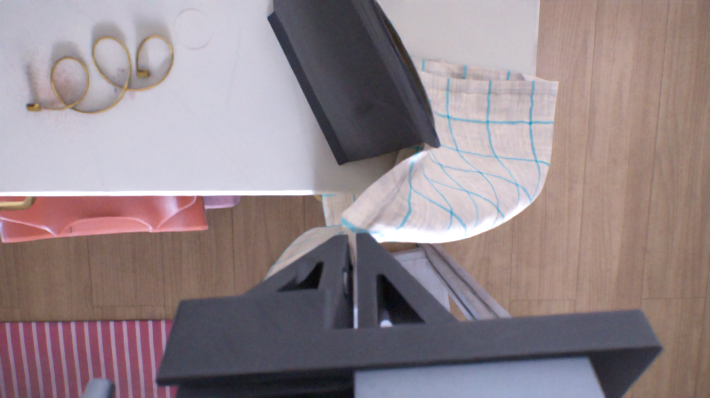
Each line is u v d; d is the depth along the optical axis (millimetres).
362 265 120
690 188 1181
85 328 1156
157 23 363
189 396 83
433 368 74
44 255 1133
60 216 662
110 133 373
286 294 85
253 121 377
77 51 363
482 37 375
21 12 357
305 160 383
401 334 77
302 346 77
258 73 372
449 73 377
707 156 1171
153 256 1145
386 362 73
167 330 1167
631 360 74
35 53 362
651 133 1156
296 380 83
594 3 1104
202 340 80
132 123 373
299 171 385
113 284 1151
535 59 381
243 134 378
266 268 1162
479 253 1181
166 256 1146
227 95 373
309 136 381
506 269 1191
